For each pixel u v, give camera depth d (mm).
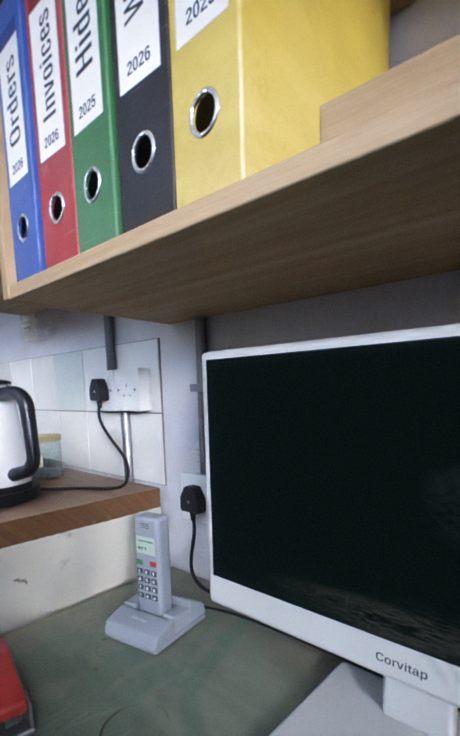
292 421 416
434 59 235
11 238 569
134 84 367
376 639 384
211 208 318
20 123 504
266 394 434
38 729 437
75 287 516
